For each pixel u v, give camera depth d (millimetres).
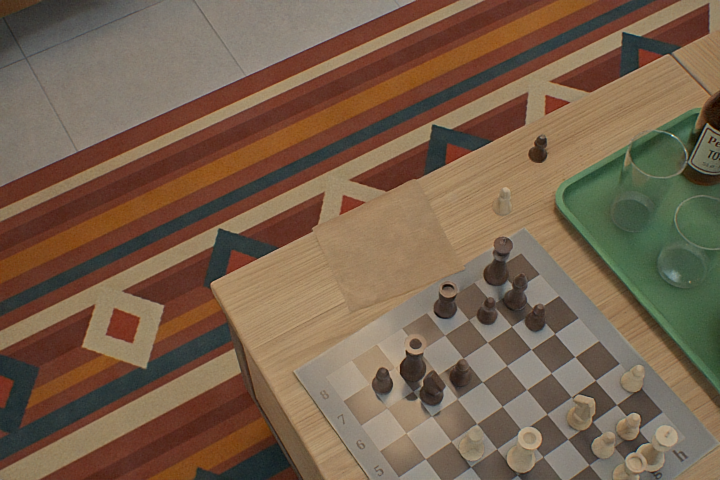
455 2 1934
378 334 1115
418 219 1191
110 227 1687
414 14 1919
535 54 1868
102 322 1599
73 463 1484
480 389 1081
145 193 1720
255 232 1680
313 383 1086
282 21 1918
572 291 1140
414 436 1056
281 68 1855
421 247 1173
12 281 1637
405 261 1164
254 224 1688
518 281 1087
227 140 1775
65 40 1898
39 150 1771
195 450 1493
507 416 1066
